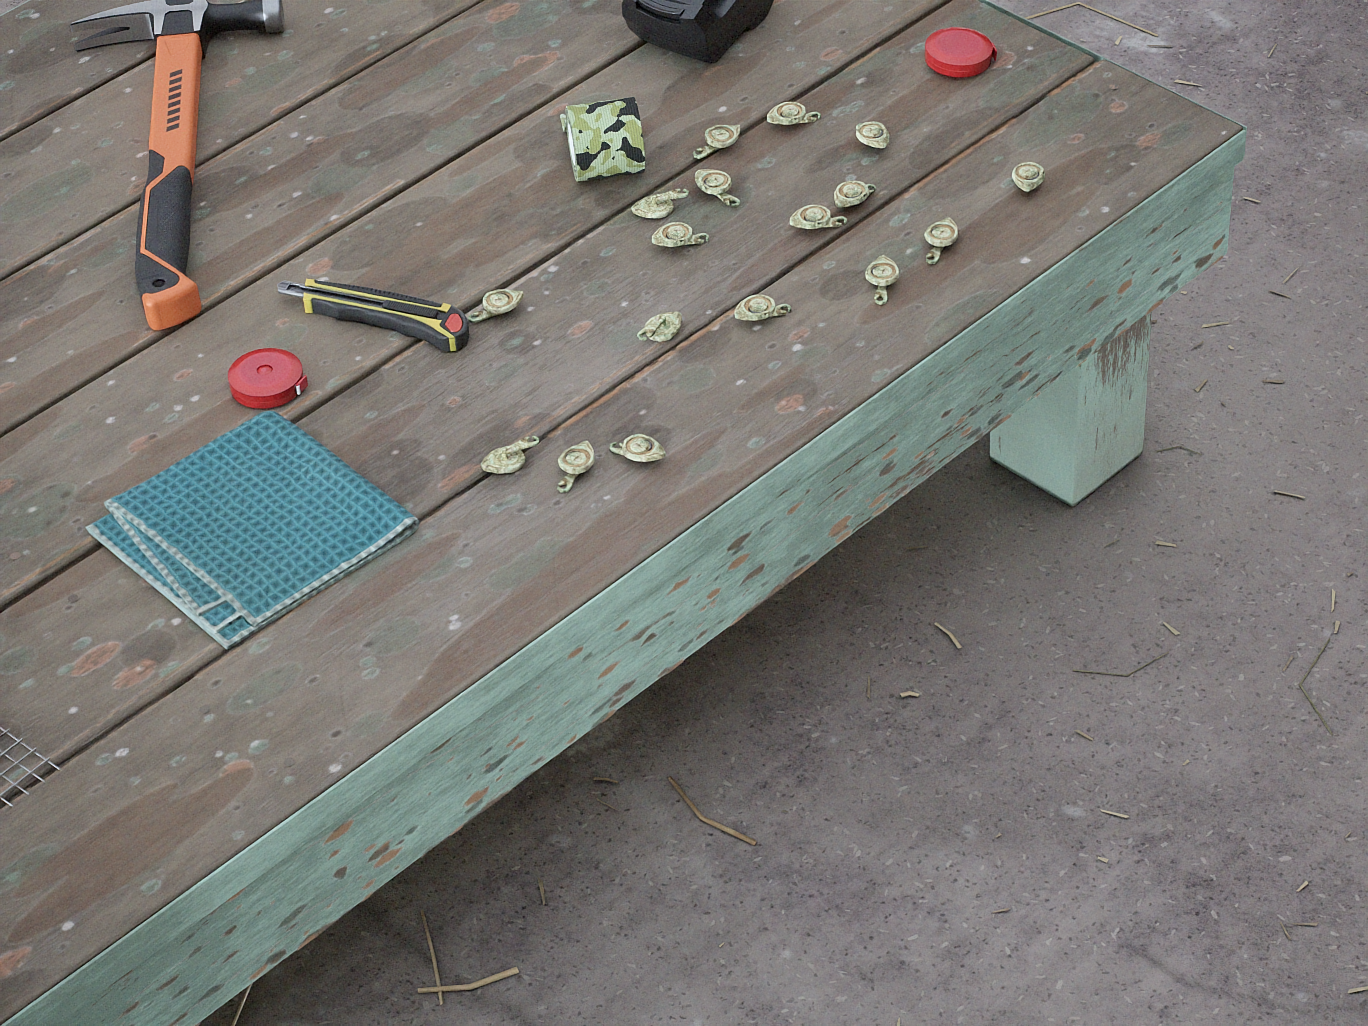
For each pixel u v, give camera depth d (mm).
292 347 2290
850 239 2351
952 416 2319
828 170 2413
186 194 2388
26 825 1972
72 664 2071
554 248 2360
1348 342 2735
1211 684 2453
